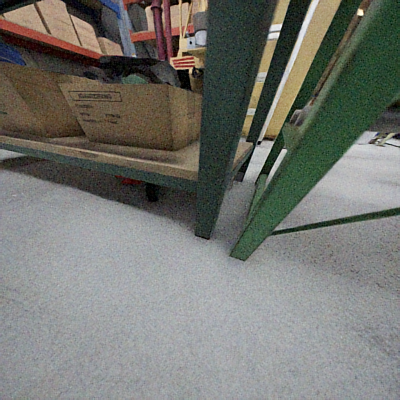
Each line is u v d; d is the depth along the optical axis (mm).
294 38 305
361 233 366
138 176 257
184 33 2346
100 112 273
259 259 289
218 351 175
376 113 82
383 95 76
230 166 190
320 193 554
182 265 271
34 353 168
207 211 248
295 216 419
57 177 592
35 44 2139
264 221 180
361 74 74
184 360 167
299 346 181
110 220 374
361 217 148
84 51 2257
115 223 365
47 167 686
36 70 304
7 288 226
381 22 63
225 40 98
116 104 252
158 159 236
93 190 509
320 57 310
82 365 161
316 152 106
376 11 63
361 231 373
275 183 137
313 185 125
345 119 88
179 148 308
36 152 346
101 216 387
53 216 379
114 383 151
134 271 258
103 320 196
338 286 248
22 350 169
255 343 182
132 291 229
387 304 226
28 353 167
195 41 1354
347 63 74
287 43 313
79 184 545
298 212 437
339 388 154
